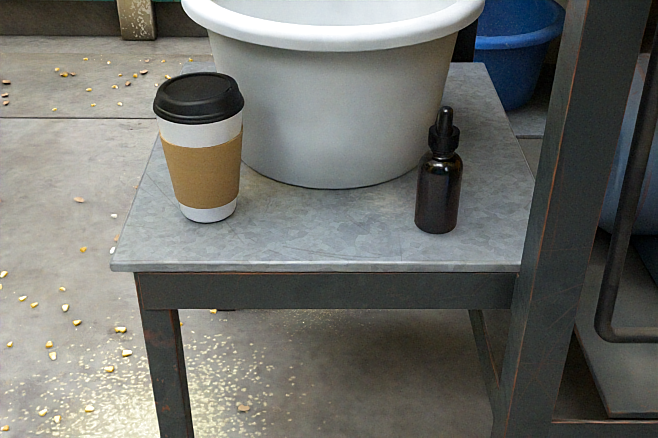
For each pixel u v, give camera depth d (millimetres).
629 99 671
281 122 622
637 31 438
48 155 1409
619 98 460
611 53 445
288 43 554
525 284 556
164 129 568
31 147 1433
